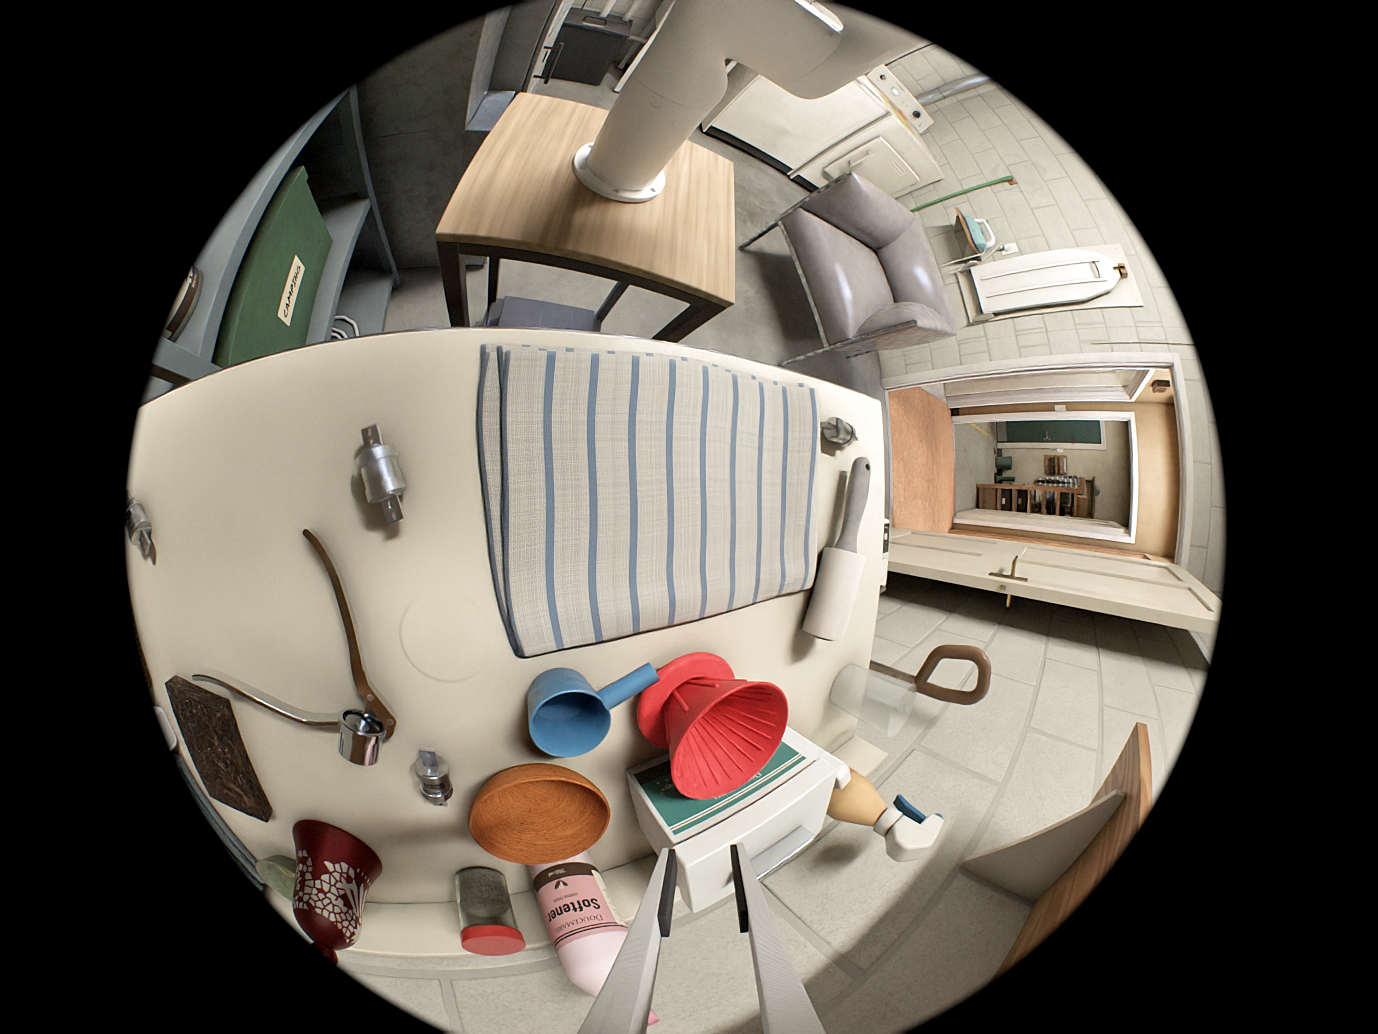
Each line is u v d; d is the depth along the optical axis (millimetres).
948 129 746
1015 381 1993
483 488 217
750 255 1380
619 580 268
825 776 249
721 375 293
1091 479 2749
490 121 316
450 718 212
